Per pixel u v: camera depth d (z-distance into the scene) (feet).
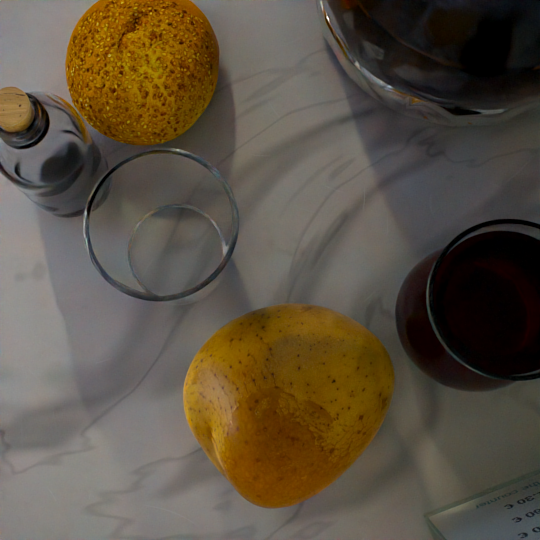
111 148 1.328
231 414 1.050
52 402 1.264
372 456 1.195
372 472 1.191
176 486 1.220
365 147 1.279
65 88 1.356
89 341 1.275
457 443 1.184
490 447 1.178
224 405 1.060
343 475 1.195
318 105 1.300
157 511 1.217
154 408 1.244
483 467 1.174
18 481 1.249
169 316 1.267
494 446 1.178
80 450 1.246
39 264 1.307
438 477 1.179
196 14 1.268
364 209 1.261
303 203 1.274
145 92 1.223
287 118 1.302
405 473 1.185
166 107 1.232
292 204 1.276
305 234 1.265
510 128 1.257
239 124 1.310
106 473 1.235
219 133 1.311
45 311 1.292
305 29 1.325
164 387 1.248
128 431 1.243
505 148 1.253
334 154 1.283
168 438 1.234
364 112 1.289
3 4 1.398
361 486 1.189
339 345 1.055
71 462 1.244
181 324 1.263
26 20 1.387
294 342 1.062
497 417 1.184
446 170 1.257
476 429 1.185
